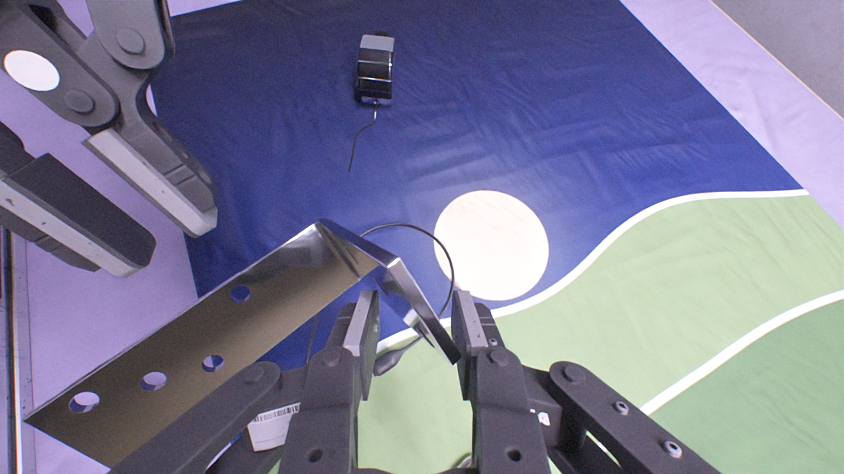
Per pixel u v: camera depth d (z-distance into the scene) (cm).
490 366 8.2
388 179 35.2
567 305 31.1
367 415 26.9
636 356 29.7
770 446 27.5
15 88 37.3
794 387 29.4
